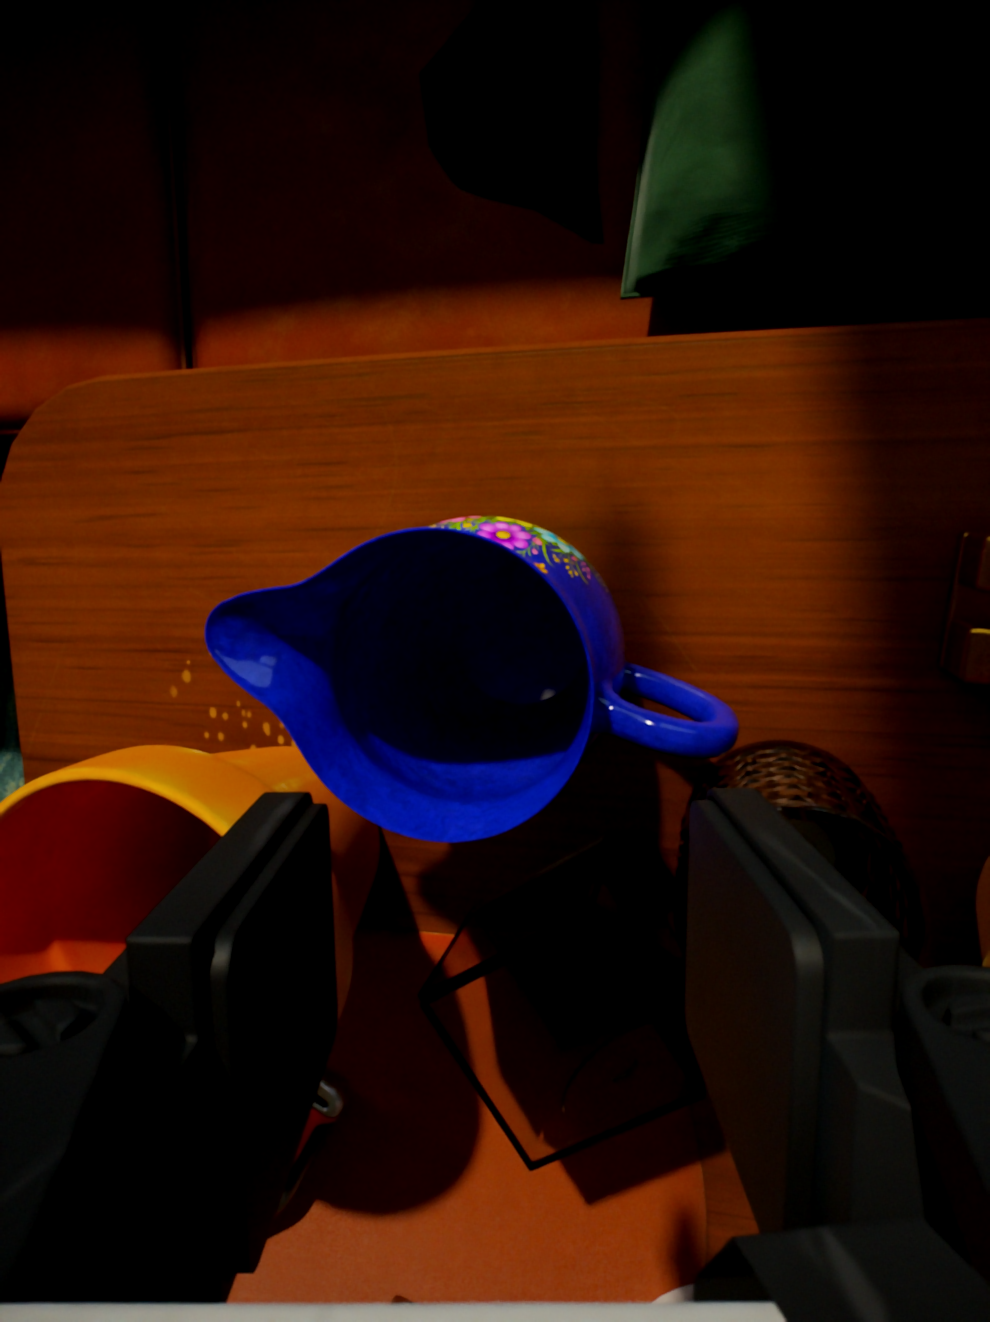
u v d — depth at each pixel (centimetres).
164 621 40.8
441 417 36.0
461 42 61.3
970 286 55.7
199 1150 6.2
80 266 71.5
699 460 33.7
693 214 50.9
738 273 53.2
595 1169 39.5
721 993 8.5
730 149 48.7
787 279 53.4
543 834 37.7
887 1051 6.0
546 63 60.0
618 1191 39.4
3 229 72.5
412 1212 42.4
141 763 28.2
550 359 34.5
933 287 56.2
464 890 39.0
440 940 39.6
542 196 61.6
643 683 32.1
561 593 23.9
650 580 34.9
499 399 35.2
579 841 37.3
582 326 62.4
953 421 31.2
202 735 41.2
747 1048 7.6
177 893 6.9
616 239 60.9
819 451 32.5
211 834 40.7
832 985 6.1
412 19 61.7
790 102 46.5
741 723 34.8
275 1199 7.4
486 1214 41.4
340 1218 43.6
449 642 36.9
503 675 36.7
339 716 28.1
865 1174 5.7
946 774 33.2
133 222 69.9
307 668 27.6
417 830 26.2
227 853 7.8
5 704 135.8
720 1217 38.4
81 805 32.0
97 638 41.9
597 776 36.7
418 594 34.9
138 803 35.3
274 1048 7.5
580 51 59.2
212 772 28.8
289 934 8.1
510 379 35.0
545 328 63.0
